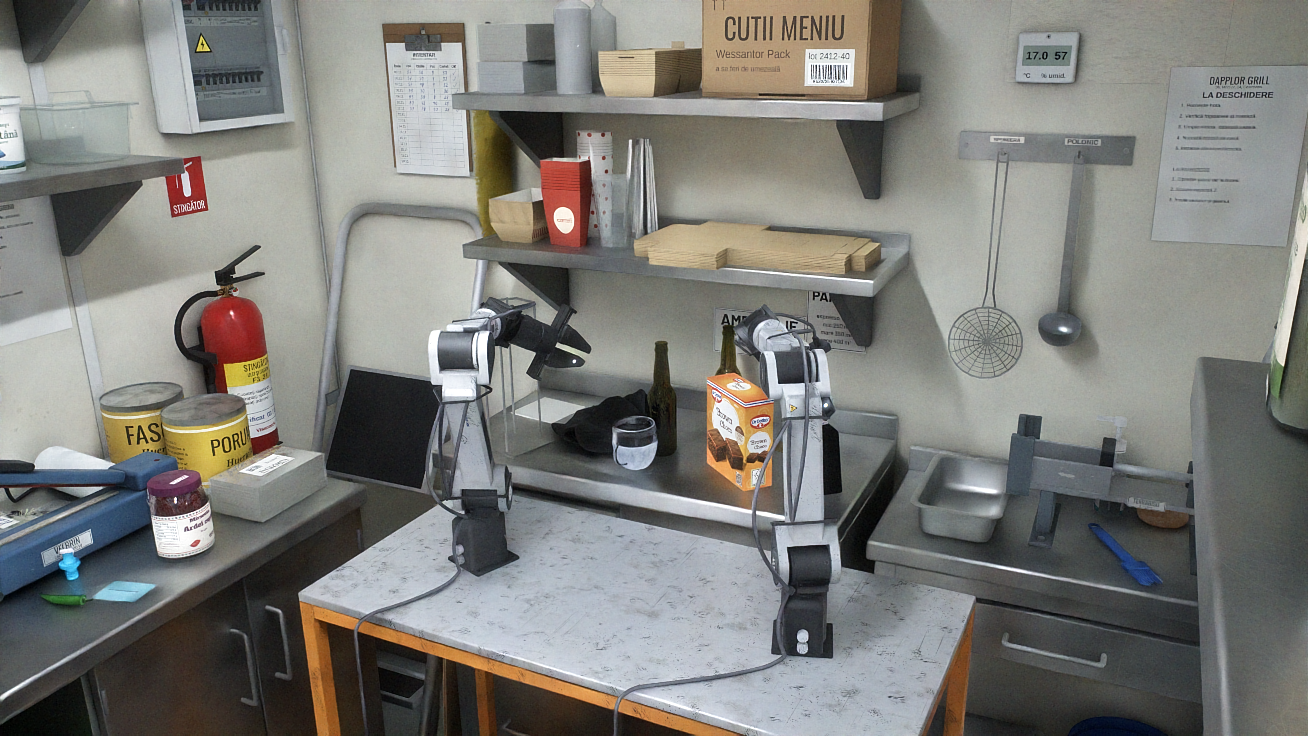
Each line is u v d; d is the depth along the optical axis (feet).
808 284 6.160
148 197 7.281
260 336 7.763
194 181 7.609
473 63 7.760
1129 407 6.517
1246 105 5.780
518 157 7.835
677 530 6.532
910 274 6.850
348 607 5.505
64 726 5.365
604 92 6.764
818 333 7.236
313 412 9.043
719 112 6.078
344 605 5.521
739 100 6.008
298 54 8.370
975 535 6.127
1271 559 1.195
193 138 7.559
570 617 5.385
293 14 8.270
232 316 7.572
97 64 6.808
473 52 7.733
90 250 6.931
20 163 5.832
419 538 6.233
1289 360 1.533
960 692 5.651
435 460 7.100
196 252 7.710
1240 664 1.002
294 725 6.526
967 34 6.276
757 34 5.933
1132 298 6.323
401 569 5.880
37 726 5.478
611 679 4.873
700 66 6.787
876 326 7.051
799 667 4.947
